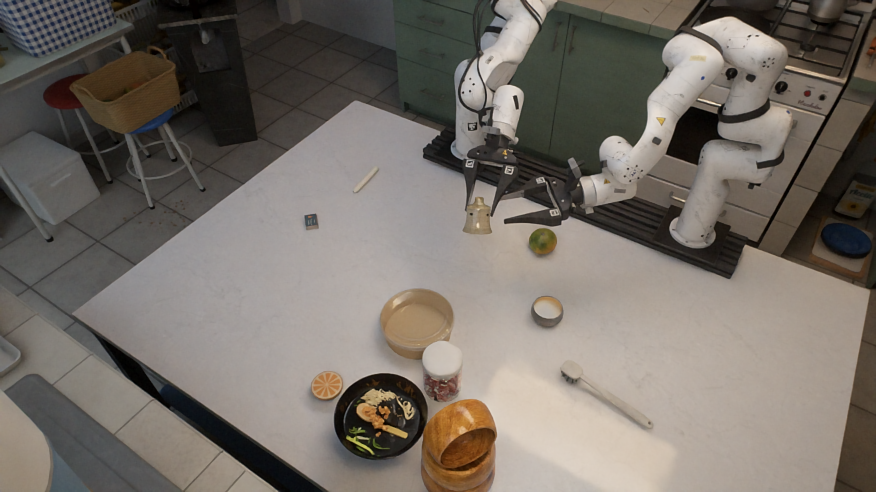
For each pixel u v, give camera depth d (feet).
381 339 4.991
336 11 13.348
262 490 3.531
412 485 4.148
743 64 4.243
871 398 7.224
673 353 4.891
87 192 9.547
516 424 4.461
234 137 10.640
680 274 5.481
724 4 8.246
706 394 4.632
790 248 8.943
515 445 4.347
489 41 5.535
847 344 4.950
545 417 4.500
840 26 7.785
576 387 4.675
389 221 5.974
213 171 10.225
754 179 4.888
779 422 4.471
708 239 5.532
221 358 4.867
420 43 10.065
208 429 6.142
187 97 11.277
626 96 8.554
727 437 4.389
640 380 4.717
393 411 4.233
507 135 4.743
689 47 4.238
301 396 4.626
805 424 4.460
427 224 5.943
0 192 9.856
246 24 13.946
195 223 5.960
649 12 7.816
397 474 4.202
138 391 3.987
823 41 7.513
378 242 5.772
